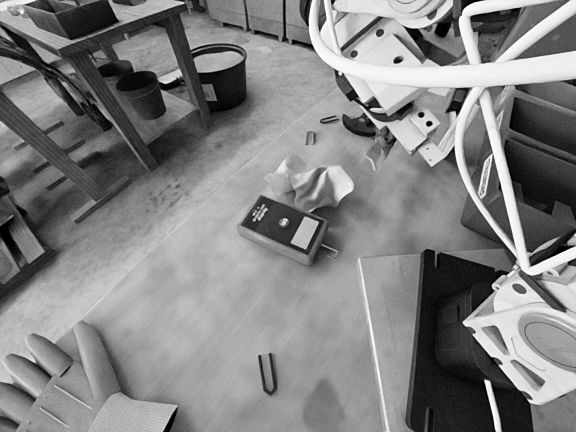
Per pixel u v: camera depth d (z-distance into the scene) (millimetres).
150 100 1498
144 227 1385
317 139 470
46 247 1234
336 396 242
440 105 549
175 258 331
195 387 246
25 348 1005
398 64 158
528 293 139
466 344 196
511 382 172
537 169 347
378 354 250
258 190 399
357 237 350
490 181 319
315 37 105
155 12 1107
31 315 1089
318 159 439
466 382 224
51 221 1407
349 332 278
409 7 121
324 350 268
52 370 234
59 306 1118
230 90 1882
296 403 238
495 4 91
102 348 253
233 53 1953
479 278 285
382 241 346
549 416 211
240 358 263
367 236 351
